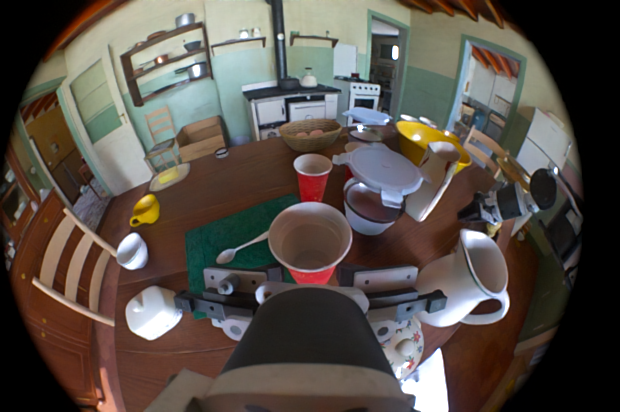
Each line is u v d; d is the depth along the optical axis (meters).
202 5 0.835
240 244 0.347
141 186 1.905
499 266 0.110
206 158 0.625
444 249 0.299
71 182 1.756
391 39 3.417
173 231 0.381
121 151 1.495
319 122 0.658
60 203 0.547
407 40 1.639
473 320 0.127
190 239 0.358
